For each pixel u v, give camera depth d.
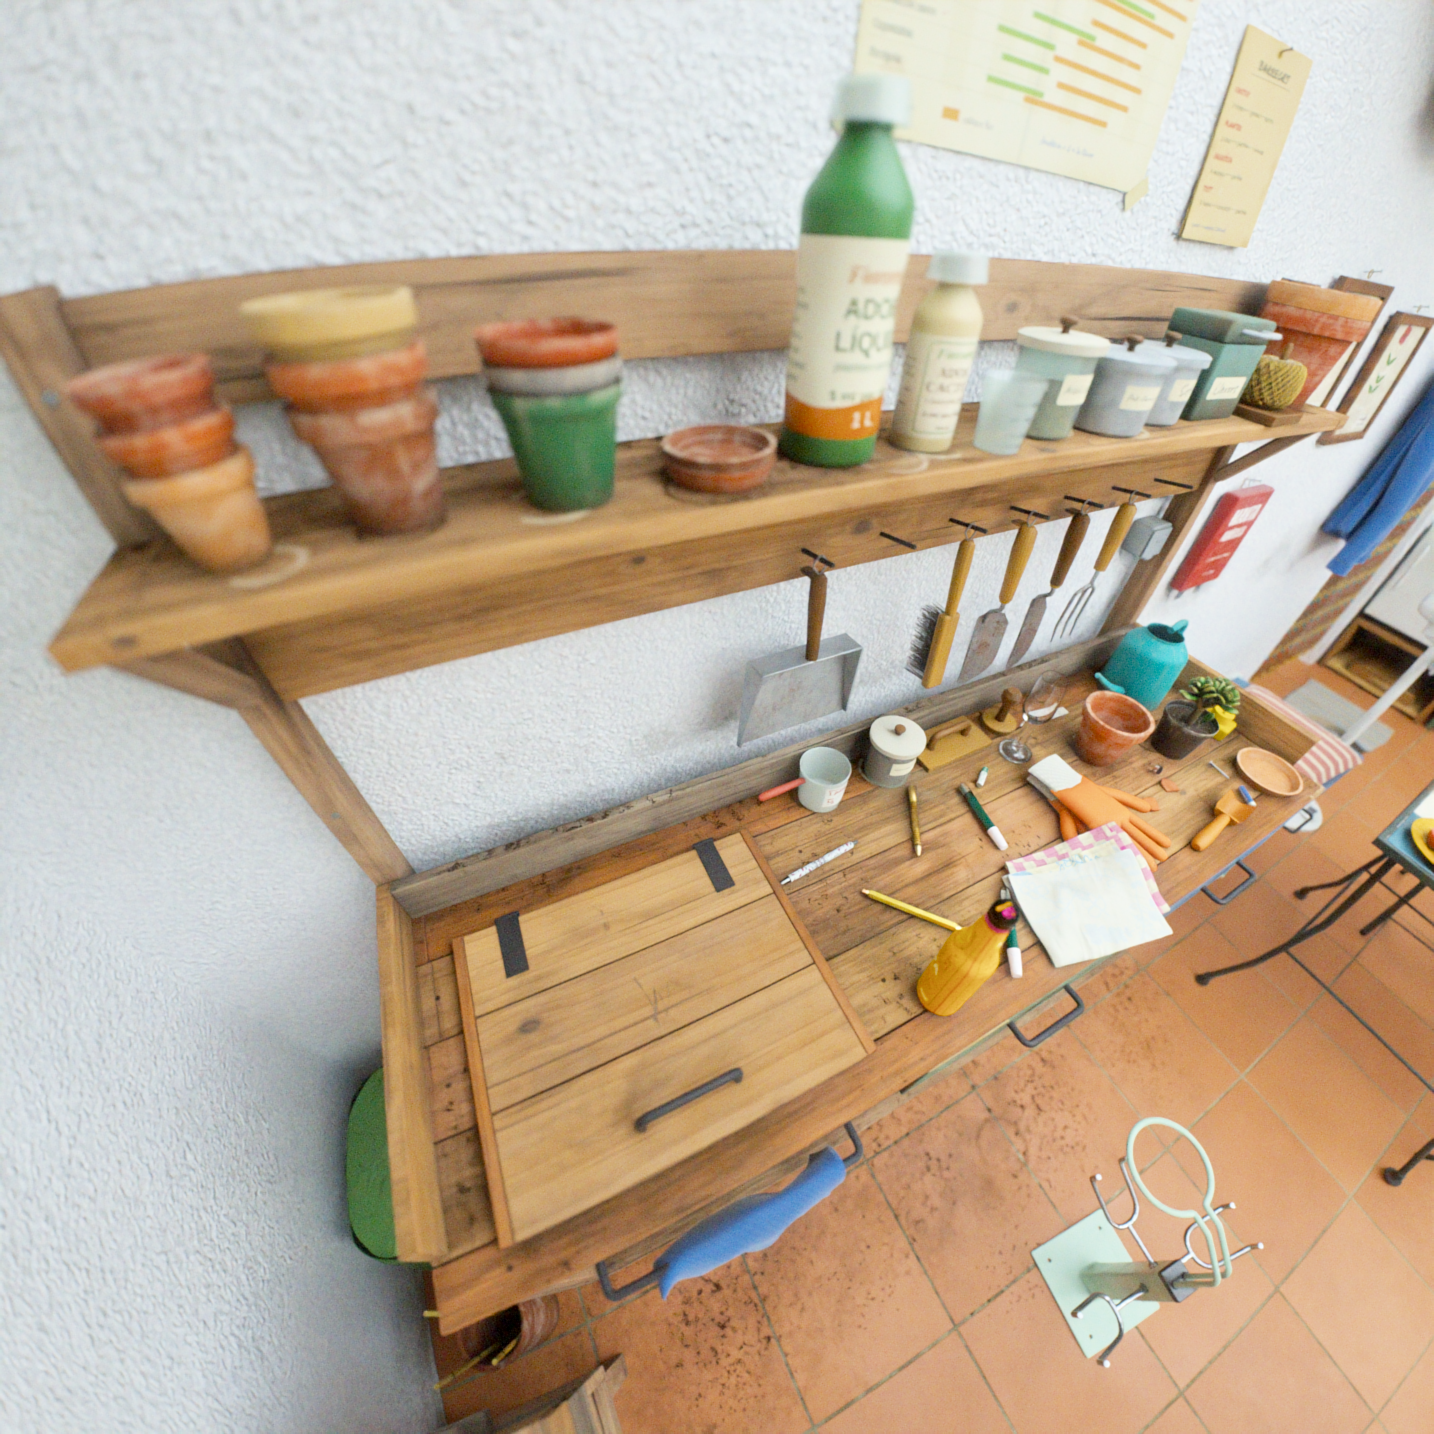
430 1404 0.838
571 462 0.366
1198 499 0.964
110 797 0.516
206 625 0.303
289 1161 0.780
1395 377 1.120
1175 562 1.210
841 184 0.348
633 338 0.452
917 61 0.422
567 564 0.536
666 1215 0.506
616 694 0.733
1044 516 0.721
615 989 0.648
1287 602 1.794
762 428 0.552
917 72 0.427
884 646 0.923
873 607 0.847
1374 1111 1.219
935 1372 0.931
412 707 0.613
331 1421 0.605
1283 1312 0.947
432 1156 0.525
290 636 0.462
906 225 0.365
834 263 0.375
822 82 0.410
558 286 0.406
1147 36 0.473
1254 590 1.565
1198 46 0.498
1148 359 0.526
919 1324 0.987
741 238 0.462
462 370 0.414
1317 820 1.895
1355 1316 0.916
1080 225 0.584
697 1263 0.521
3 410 0.320
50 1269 0.372
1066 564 0.826
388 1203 0.814
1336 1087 1.270
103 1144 0.492
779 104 0.409
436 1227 0.472
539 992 0.646
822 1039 0.612
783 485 0.442
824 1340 0.971
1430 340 1.129
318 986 0.846
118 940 0.615
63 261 0.294
